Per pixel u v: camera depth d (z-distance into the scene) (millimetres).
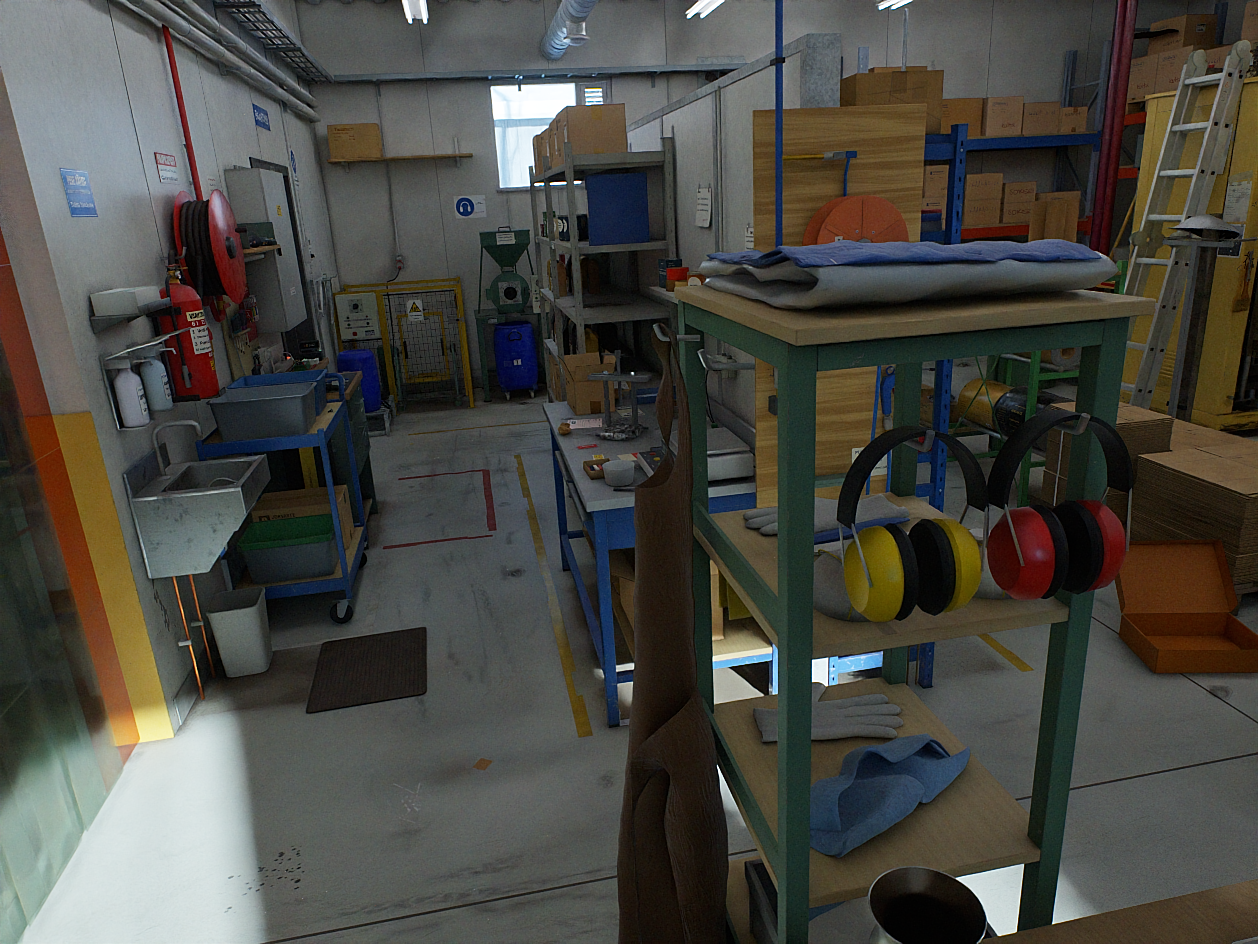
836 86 2374
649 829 1314
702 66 8045
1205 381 5707
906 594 804
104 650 2887
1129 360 6346
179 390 3323
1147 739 2724
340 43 7615
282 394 3743
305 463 4376
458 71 7657
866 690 1427
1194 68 5427
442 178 8108
